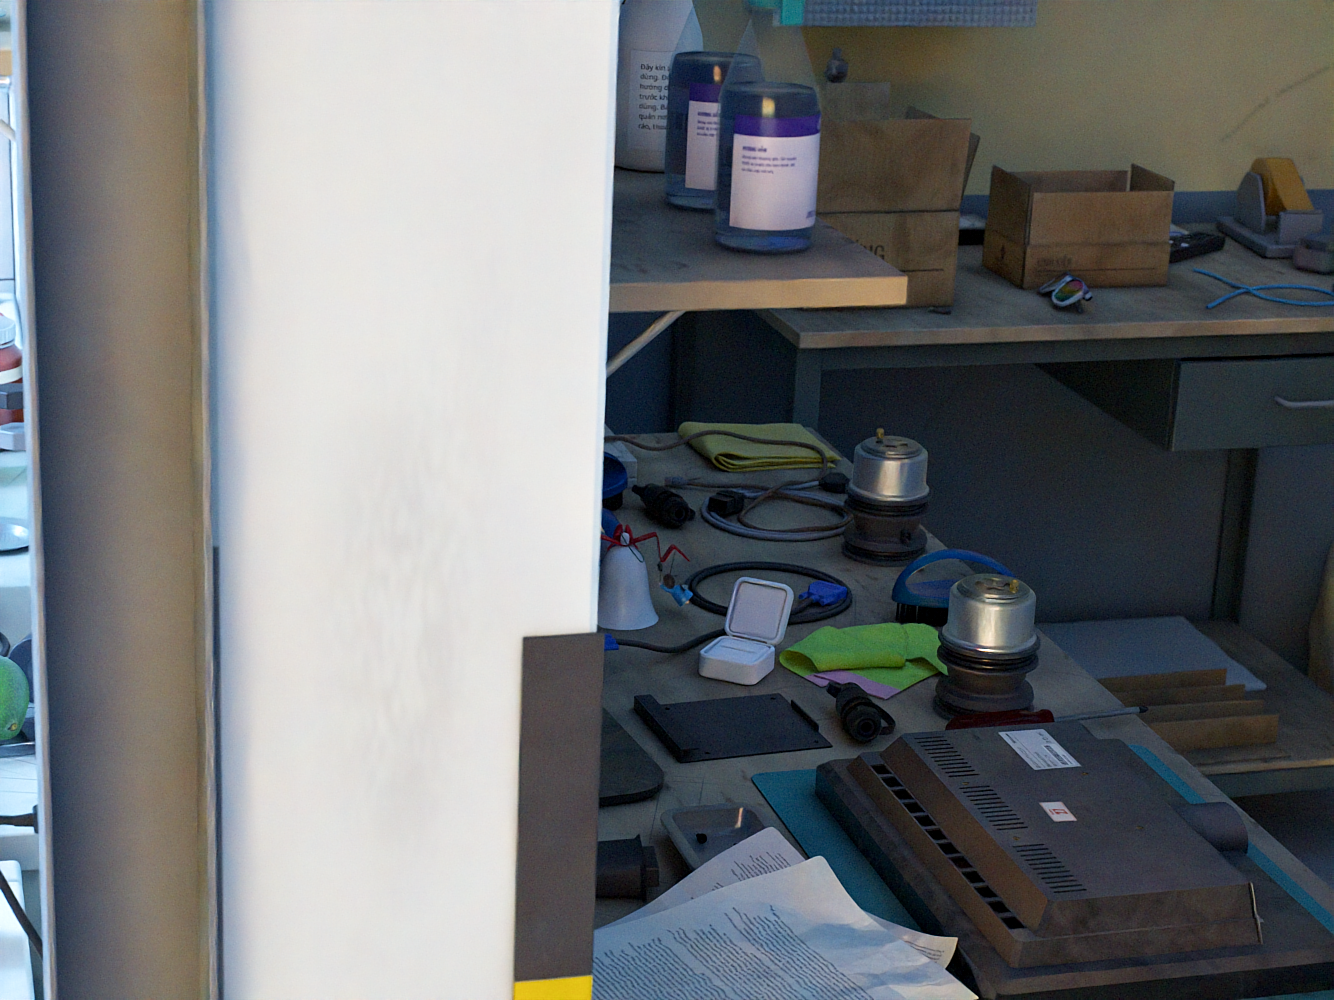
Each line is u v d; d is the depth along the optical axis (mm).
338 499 1330
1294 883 2052
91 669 1353
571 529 1369
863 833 2065
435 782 1393
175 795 1387
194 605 1355
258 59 1252
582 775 1410
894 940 1926
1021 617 2308
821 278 1582
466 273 1312
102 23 1256
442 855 1407
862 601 2624
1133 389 3751
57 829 1375
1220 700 4027
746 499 2921
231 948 1391
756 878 1984
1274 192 4033
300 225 1282
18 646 2149
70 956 1399
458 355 1324
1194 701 4015
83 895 1390
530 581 1372
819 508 2901
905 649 2485
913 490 2715
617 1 1290
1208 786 2227
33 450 1255
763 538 2790
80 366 1304
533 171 1305
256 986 1401
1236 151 4198
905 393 4173
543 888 1425
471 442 1340
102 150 1274
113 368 1309
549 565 1372
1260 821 4089
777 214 1624
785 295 1577
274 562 1331
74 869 1385
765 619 2451
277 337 1296
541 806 1409
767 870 1992
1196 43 4122
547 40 1287
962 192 3567
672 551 2745
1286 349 3660
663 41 1841
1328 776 3900
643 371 4043
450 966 1429
